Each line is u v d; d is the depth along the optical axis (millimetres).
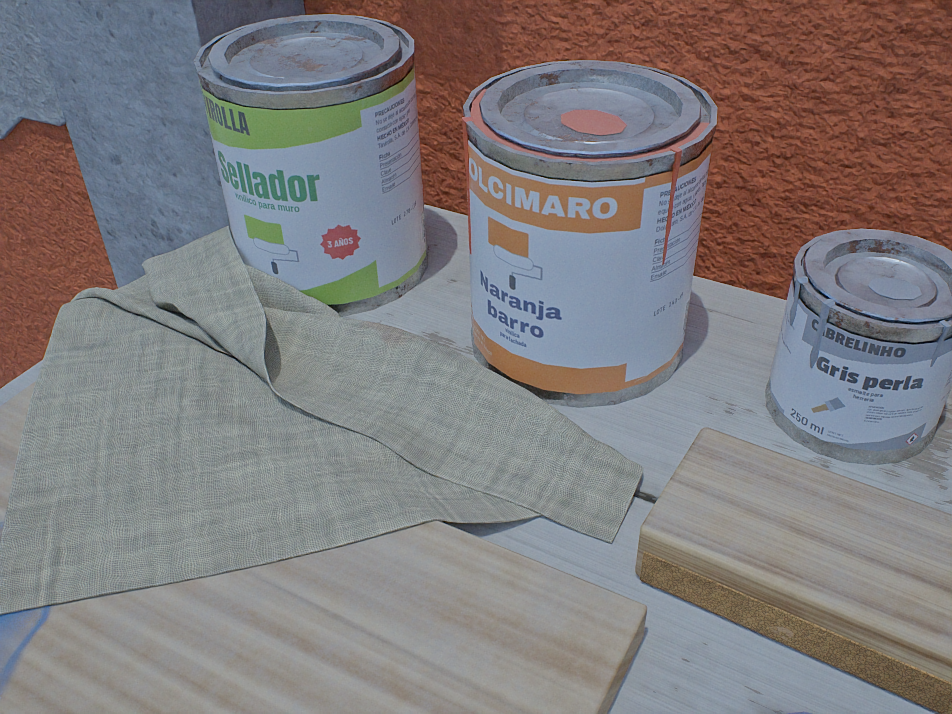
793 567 326
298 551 351
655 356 436
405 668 312
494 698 303
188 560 349
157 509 370
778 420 425
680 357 462
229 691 307
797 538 337
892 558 328
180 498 374
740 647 336
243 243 496
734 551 333
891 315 364
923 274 396
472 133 391
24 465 391
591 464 400
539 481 400
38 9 606
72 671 315
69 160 857
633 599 354
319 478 381
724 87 509
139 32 570
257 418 420
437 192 655
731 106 513
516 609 330
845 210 514
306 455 394
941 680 303
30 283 1024
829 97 484
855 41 463
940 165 475
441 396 431
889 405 385
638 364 432
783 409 420
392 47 462
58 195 898
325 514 365
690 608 350
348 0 602
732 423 429
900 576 322
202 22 547
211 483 381
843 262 406
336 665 314
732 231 556
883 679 317
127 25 572
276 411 426
